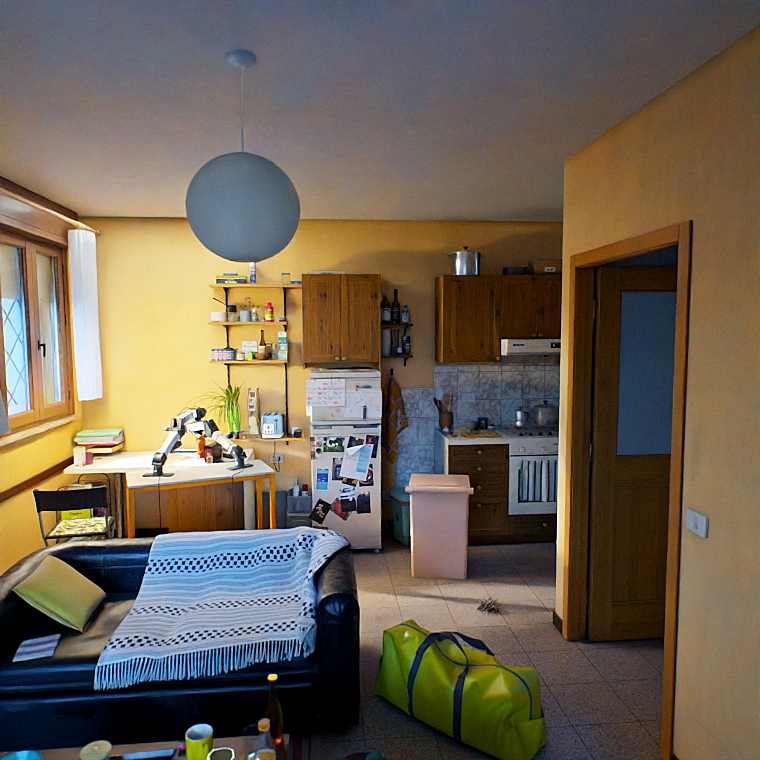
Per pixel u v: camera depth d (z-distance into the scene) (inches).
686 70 87.93
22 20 72.80
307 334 191.61
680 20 73.68
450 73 88.50
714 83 83.33
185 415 173.40
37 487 168.86
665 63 85.58
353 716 102.62
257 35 76.82
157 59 83.42
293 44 79.28
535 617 146.77
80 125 109.84
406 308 208.03
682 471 91.82
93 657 99.24
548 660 127.64
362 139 118.78
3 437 151.43
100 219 196.37
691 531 89.89
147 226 197.90
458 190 162.54
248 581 123.27
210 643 101.26
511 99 98.61
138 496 204.97
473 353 198.38
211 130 112.97
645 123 100.99
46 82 90.88
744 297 78.01
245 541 127.22
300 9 70.67
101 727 98.26
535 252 210.55
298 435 198.52
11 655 99.90
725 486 82.18
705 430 86.30
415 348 209.48
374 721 108.03
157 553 124.56
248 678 101.51
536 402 214.78
